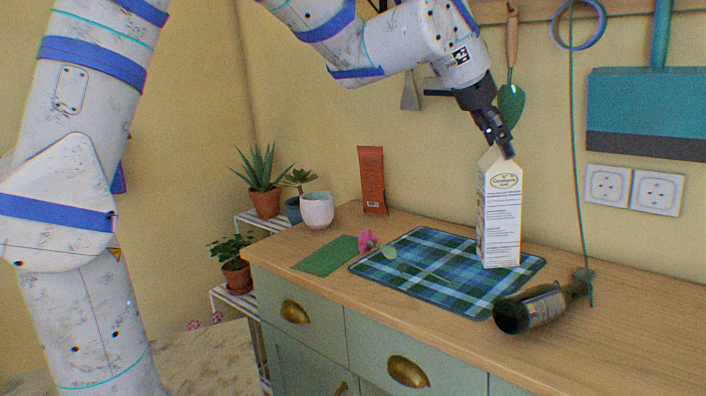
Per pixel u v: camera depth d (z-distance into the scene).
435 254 1.076
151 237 1.542
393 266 1.040
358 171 1.445
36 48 1.229
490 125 0.866
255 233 1.840
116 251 0.638
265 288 1.195
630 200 0.939
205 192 1.653
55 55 0.480
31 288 0.579
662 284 0.896
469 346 0.775
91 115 0.498
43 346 0.613
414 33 0.717
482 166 0.959
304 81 1.489
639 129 0.838
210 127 1.623
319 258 1.108
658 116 0.810
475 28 0.805
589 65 0.915
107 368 0.627
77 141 0.495
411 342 0.876
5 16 1.172
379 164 1.263
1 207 0.464
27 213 0.475
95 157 0.509
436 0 0.731
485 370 0.772
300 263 1.091
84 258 0.519
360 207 1.400
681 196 0.870
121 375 0.641
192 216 1.634
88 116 0.497
